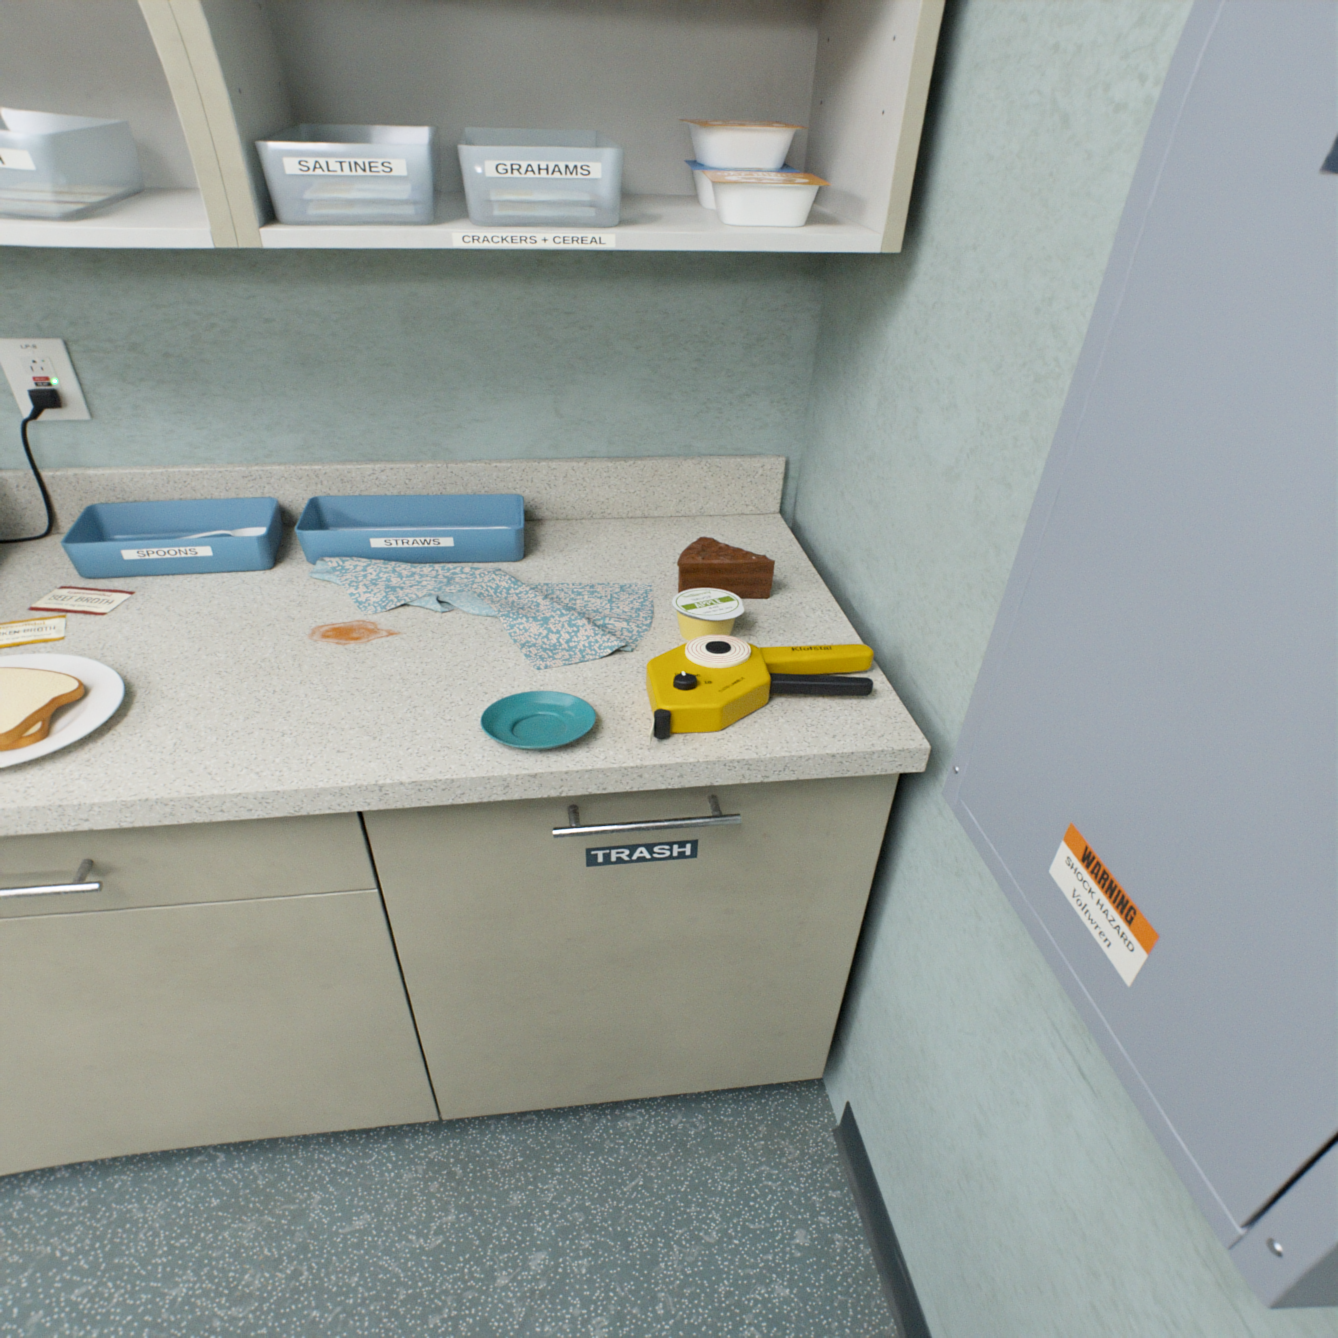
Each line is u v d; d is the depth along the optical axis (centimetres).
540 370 126.1
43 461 124.5
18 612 111.4
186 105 77.3
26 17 95.7
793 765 94.2
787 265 121.9
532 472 133.0
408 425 128.4
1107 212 65.6
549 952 114.9
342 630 110.2
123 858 94.8
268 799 87.2
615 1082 137.2
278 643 107.5
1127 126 62.8
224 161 80.1
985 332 83.7
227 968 108.2
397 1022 119.8
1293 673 38.6
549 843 102.3
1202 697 44.0
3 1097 118.2
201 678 101.2
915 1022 113.9
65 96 99.1
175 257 111.3
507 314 120.9
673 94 106.0
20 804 83.8
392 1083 129.0
